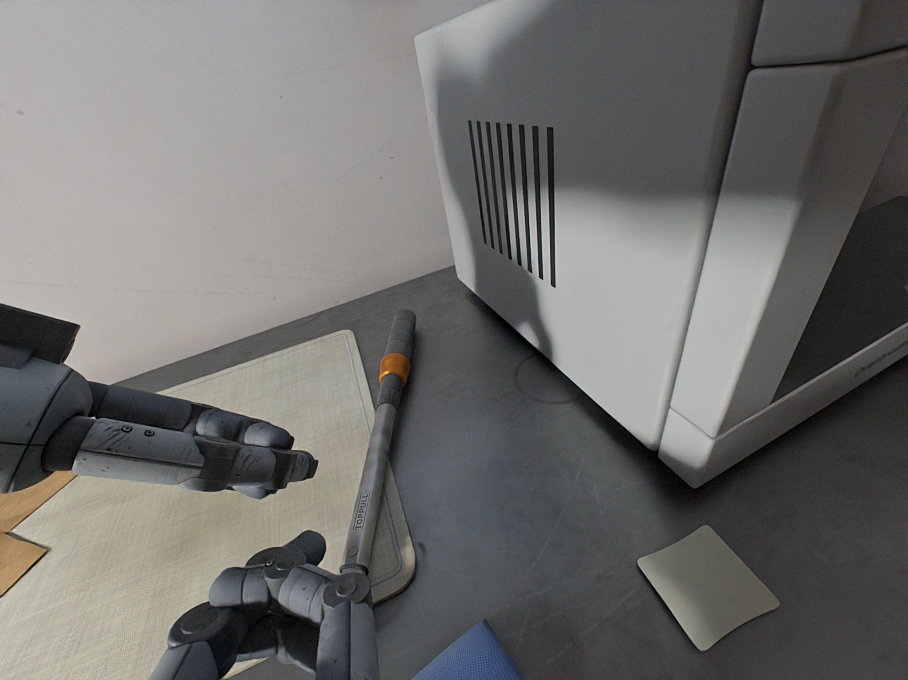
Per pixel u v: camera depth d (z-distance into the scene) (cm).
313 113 41.5
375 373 38.6
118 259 40.6
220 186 41.3
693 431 20.6
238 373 41.8
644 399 23.4
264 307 49.5
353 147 44.8
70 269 39.3
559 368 32.5
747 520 21.9
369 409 33.9
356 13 38.9
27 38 30.8
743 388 17.9
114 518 28.7
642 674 17.4
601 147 19.2
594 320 25.2
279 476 19.3
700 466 21.1
